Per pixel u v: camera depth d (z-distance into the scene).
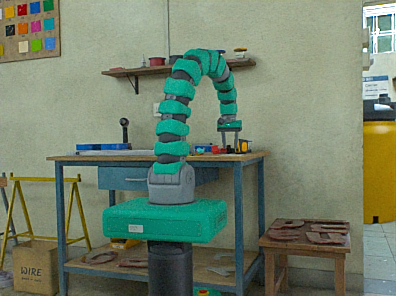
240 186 1.756
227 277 1.872
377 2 5.307
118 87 2.637
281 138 2.264
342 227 1.910
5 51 2.962
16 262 2.261
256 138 2.316
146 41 2.547
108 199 2.706
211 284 1.830
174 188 1.339
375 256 2.757
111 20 2.633
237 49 2.240
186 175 1.360
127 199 2.652
